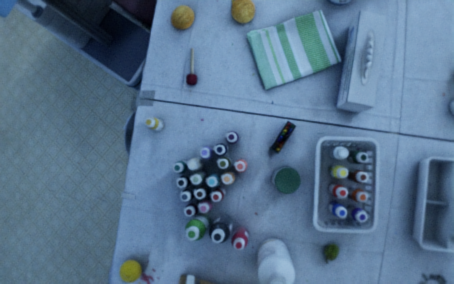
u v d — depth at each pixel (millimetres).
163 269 948
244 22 986
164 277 945
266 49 969
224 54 999
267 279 702
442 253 822
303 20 950
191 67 990
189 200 893
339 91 914
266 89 958
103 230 1736
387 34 924
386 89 906
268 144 945
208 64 1004
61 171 1820
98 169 1784
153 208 977
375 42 807
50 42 1939
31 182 1845
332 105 927
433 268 821
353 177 827
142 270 958
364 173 794
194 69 1009
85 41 1619
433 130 868
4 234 1836
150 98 1021
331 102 928
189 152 980
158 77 1025
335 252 841
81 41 1591
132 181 998
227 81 988
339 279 862
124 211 990
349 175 862
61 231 1776
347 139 852
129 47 1600
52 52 1927
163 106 1011
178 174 978
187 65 1015
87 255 1734
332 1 937
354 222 858
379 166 883
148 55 1040
